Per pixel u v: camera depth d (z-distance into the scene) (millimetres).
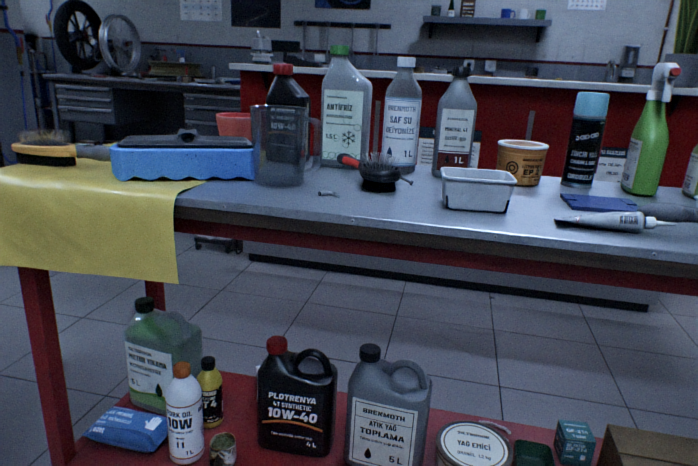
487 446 1165
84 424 1625
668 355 2204
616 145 2357
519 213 891
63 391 1172
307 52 4630
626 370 2076
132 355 1358
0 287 2508
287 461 1250
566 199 980
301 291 2632
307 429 1241
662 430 1734
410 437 1165
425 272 2747
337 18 4485
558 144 2409
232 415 1400
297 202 888
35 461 1470
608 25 4061
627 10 4002
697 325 2486
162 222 886
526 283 2646
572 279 817
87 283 2599
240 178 1041
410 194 982
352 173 1141
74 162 1073
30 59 5253
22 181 941
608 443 1207
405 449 1178
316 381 1208
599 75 4181
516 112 2406
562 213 905
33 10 5081
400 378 1199
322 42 4575
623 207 935
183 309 2385
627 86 2177
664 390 1956
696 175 1048
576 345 2247
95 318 2266
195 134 1001
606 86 2194
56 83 4524
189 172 990
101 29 4382
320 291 2643
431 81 2446
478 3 4212
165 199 885
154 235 895
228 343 2122
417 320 2395
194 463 1230
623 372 2061
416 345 2181
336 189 992
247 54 4753
